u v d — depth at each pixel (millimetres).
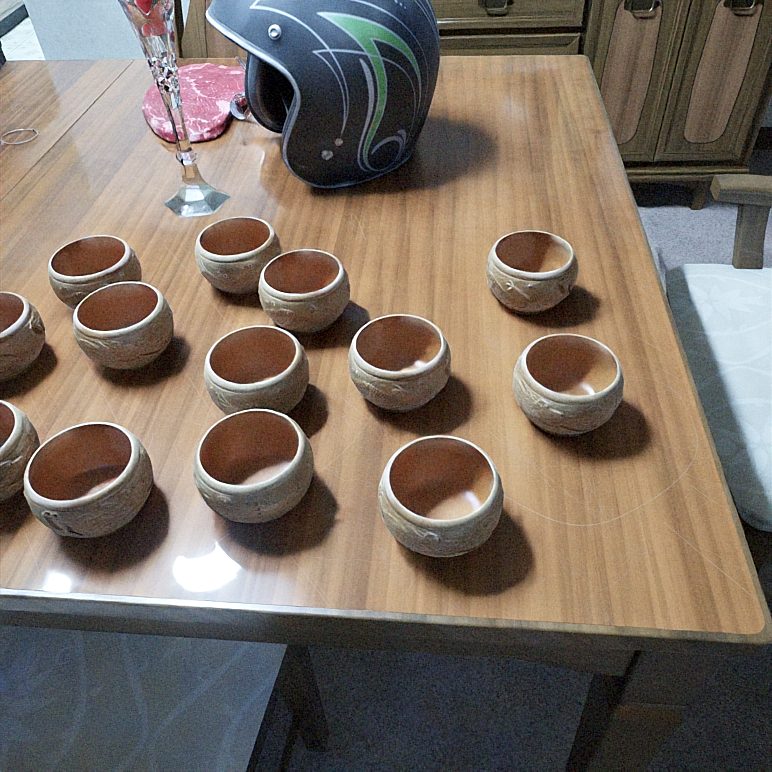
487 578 485
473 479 524
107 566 504
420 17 797
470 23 1816
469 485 528
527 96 1073
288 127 808
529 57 1190
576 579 482
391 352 637
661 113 1955
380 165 888
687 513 517
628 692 543
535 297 658
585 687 1153
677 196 2265
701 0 1754
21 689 688
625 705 570
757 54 1841
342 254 781
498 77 1132
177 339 685
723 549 495
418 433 584
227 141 999
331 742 1106
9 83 1196
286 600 479
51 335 697
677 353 643
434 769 1072
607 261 752
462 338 670
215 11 782
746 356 1005
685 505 523
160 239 818
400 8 773
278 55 757
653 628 455
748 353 1009
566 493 535
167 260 785
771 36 1805
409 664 1191
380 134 841
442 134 990
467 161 928
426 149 958
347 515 528
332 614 471
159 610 484
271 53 757
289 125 806
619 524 513
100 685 690
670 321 677
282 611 474
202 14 1272
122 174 939
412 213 838
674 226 2139
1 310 676
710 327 1061
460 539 461
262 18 746
